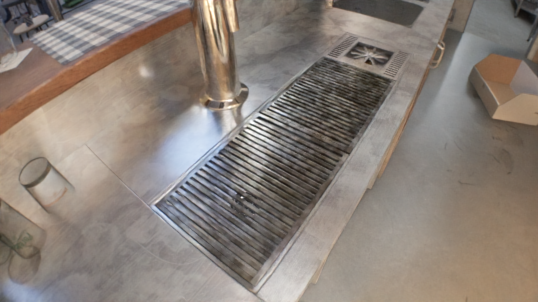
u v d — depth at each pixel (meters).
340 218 0.424
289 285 0.356
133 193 0.471
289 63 0.756
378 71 0.718
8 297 0.323
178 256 0.389
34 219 0.430
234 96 0.631
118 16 0.624
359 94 0.654
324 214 0.431
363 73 0.712
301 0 1.056
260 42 0.854
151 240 0.408
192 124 0.594
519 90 2.052
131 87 0.615
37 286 0.343
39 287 0.342
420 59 0.763
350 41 0.845
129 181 0.490
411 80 0.685
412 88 0.660
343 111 0.606
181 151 0.539
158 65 0.653
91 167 0.517
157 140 0.564
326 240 0.400
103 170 0.511
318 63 0.753
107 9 0.680
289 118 0.600
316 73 0.717
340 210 0.434
